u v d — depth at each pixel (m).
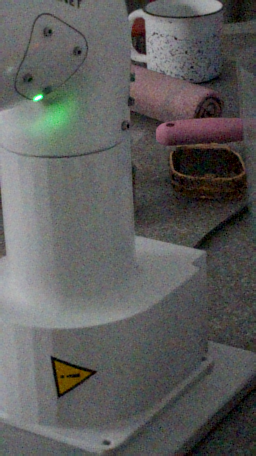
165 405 0.838
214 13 1.453
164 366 0.833
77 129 0.762
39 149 0.766
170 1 1.521
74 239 0.787
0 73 0.701
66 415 0.810
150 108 1.363
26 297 0.812
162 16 1.449
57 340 0.789
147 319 0.806
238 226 1.125
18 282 0.815
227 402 0.848
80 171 0.771
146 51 1.502
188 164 1.222
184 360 0.855
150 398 0.828
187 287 0.840
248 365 0.886
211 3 1.508
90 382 0.801
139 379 0.816
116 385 0.807
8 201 0.797
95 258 0.795
